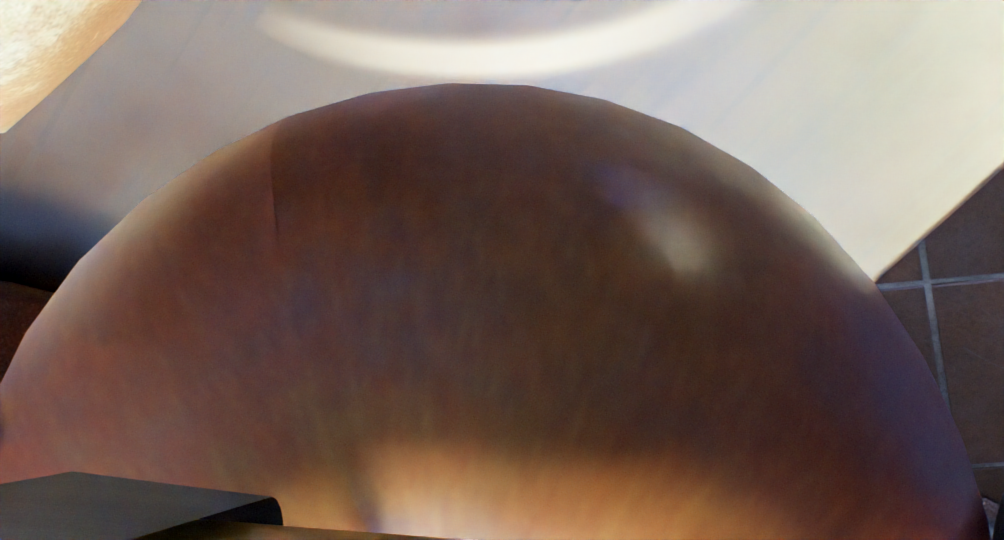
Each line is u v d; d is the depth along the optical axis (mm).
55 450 112
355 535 80
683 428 107
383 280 110
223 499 80
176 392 109
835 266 122
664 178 117
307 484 107
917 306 1661
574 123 121
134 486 81
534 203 113
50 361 116
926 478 116
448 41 247
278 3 246
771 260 116
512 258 110
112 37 253
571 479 106
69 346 115
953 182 254
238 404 108
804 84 245
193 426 108
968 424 1762
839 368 114
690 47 243
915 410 119
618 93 250
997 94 242
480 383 106
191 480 107
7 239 284
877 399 116
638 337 108
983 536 122
